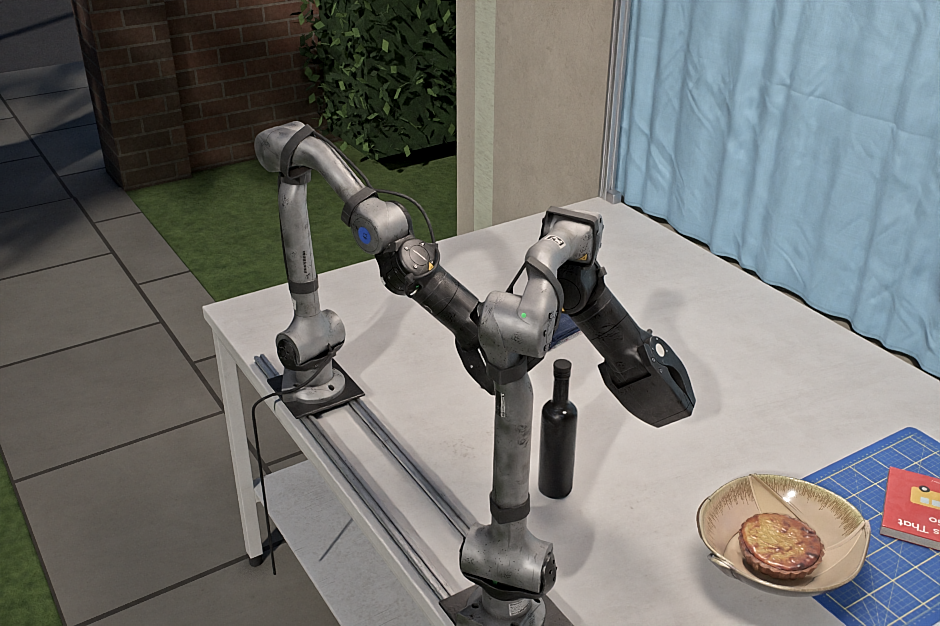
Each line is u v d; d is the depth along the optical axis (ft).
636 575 4.703
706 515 4.780
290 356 5.533
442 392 5.958
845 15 6.038
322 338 5.601
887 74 5.888
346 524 7.279
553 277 3.643
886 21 5.783
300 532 7.208
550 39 8.945
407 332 6.532
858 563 4.507
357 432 5.625
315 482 7.674
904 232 6.084
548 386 6.014
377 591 6.729
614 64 7.721
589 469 5.357
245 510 7.660
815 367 6.199
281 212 5.252
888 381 6.073
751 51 6.690
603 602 4.560
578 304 4.272
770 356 6.303
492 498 4.038
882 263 6.245
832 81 6.247
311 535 7.182
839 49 6.139
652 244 7.623
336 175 4.851
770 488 4.979
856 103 6.093
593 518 5.032
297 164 4.979
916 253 6.025
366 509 5.084
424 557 4.705
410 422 5.705
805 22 6.251
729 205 7.261
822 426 5.689
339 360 6.248
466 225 11.232
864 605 4.546
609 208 8.174
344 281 7.114
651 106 7.744
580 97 8.807
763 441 5.569
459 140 10.834
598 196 8.364
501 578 4.137
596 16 8.321
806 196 6.673
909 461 5.415
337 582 6.797
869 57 5.932
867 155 6.156
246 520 7.711
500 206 10.486
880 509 5.089
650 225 7.905
